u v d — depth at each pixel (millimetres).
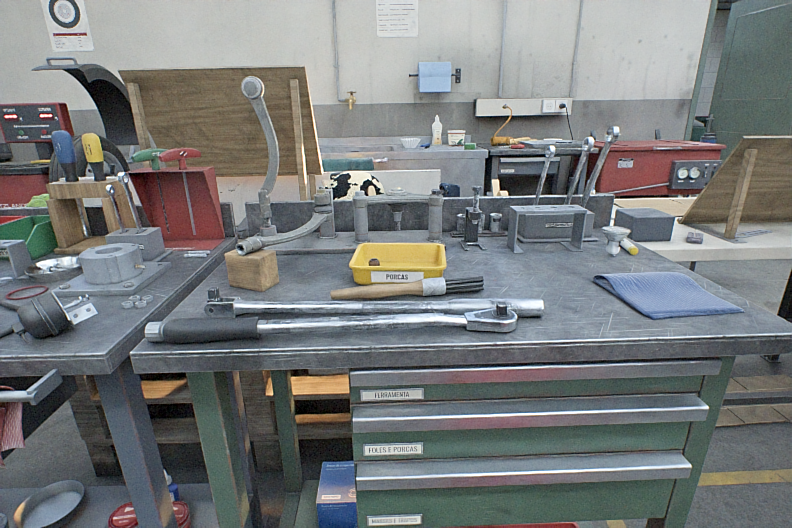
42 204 1195
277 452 1428
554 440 658
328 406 1777
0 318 613
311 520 1087
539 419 606
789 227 1363
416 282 654
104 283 703
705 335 535
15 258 757
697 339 534
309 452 1538
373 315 553
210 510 1118
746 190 1195
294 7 2964
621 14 3030
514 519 712
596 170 861
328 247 875
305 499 1147
